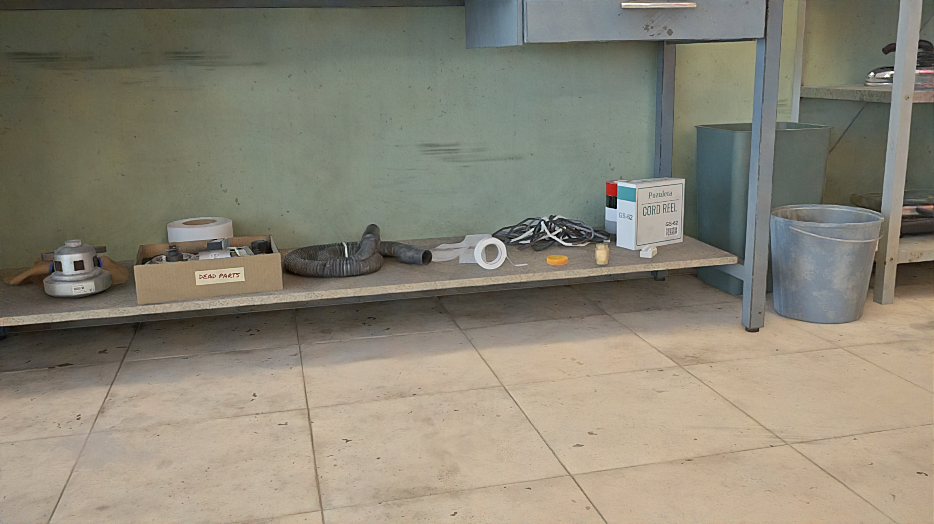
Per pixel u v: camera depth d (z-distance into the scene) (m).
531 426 1.574
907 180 2.751
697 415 1.605
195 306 1.799
